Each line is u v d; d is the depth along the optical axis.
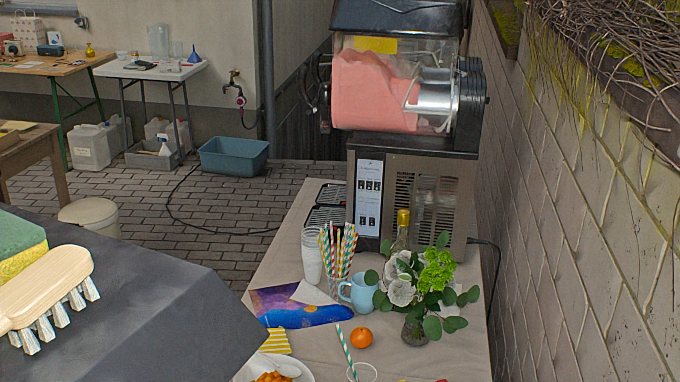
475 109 1.641
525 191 1.753
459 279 1.802
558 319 1.223
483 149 3.133
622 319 0.856
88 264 0.350
